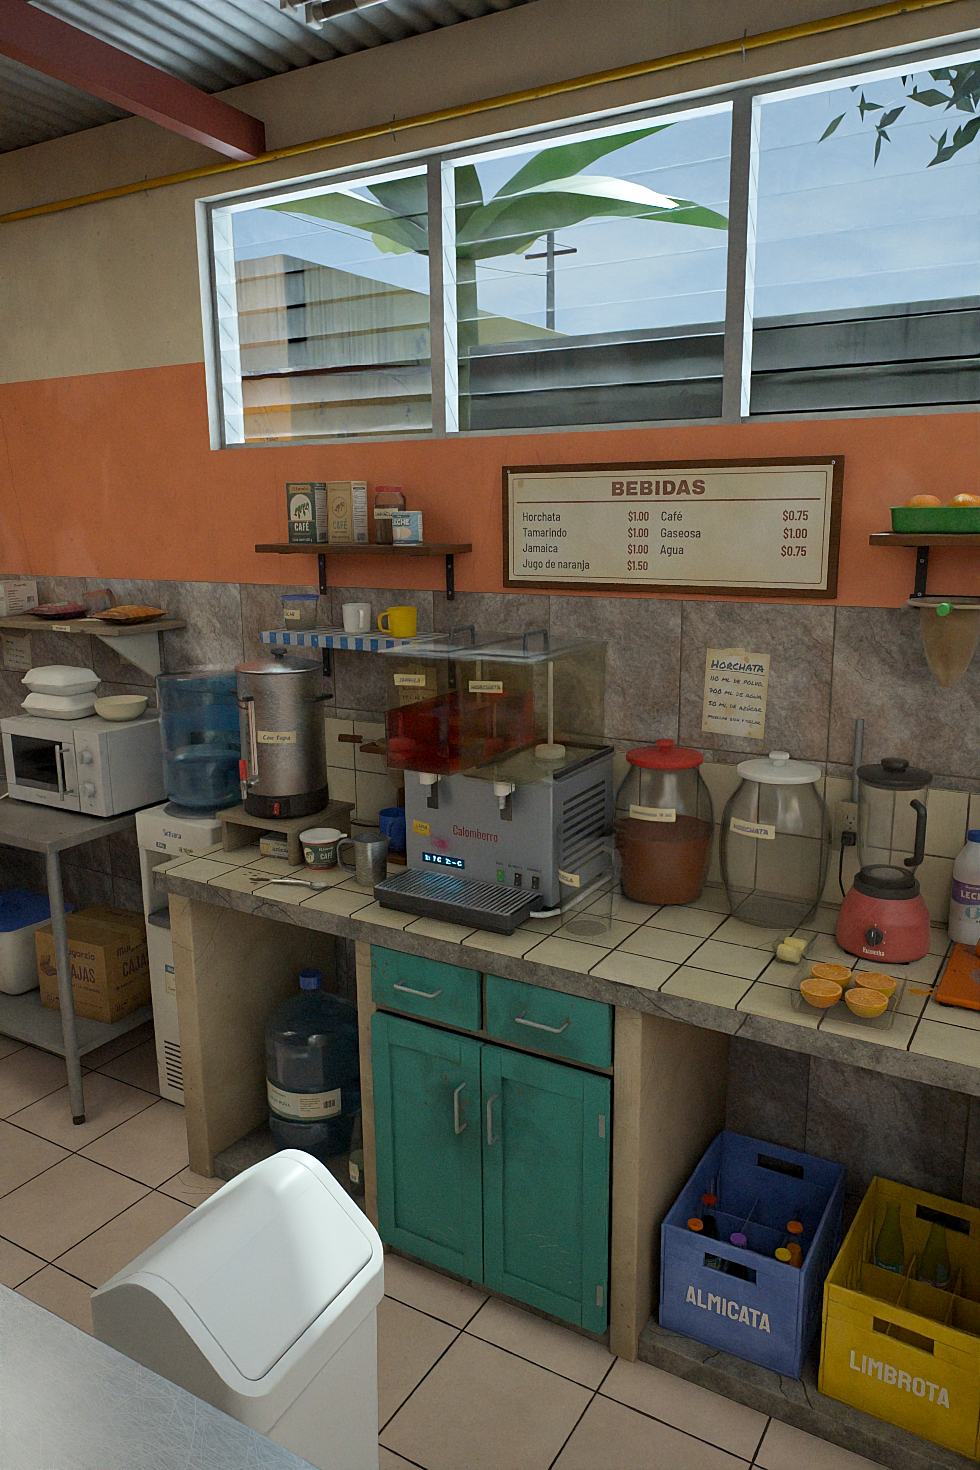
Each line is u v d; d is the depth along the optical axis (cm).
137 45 267.1
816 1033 187.4
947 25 201.7
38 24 227.7
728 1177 257.7
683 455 243.8
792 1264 224.6
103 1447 104.6
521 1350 230.5
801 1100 258.2
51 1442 105.2
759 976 206.5
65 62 234.1
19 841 301.0
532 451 263.4
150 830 307.3
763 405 407.4
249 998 296.9
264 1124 305.5
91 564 355.8
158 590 341.5
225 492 318.7
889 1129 248.0
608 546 255.3
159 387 324.8
